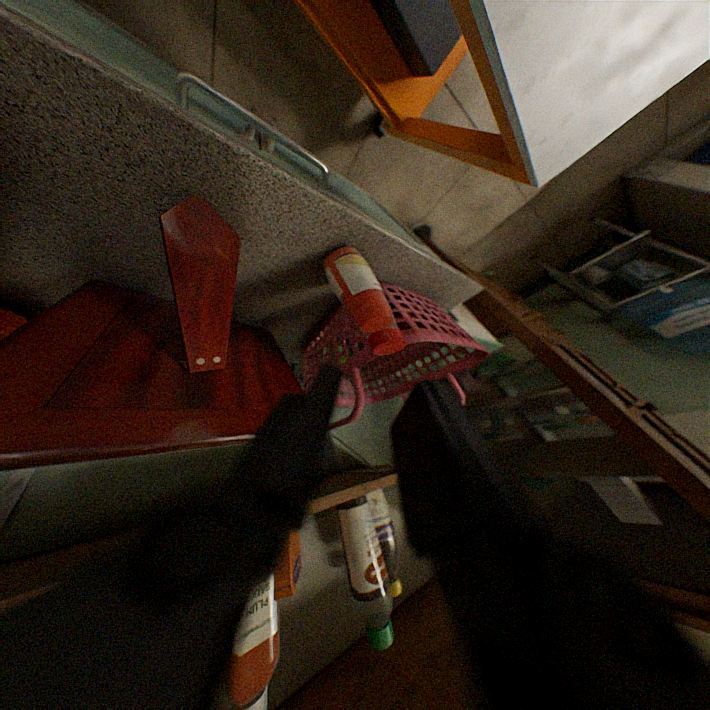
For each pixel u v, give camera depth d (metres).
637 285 0.977
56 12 0.239
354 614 0.364
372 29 0.379
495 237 1.081
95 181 0.164
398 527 0.495
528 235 1.107
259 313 0.342
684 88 0.665
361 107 0.583
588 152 0.787
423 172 0.755
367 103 0.578
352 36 0.382
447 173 0.771
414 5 0.322
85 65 0.119
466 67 0.550
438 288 0.362
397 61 0.416
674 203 0.829
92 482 0.319
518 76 0.183
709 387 0.929
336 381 0.050
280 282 0.289
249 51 0.475
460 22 0.173
